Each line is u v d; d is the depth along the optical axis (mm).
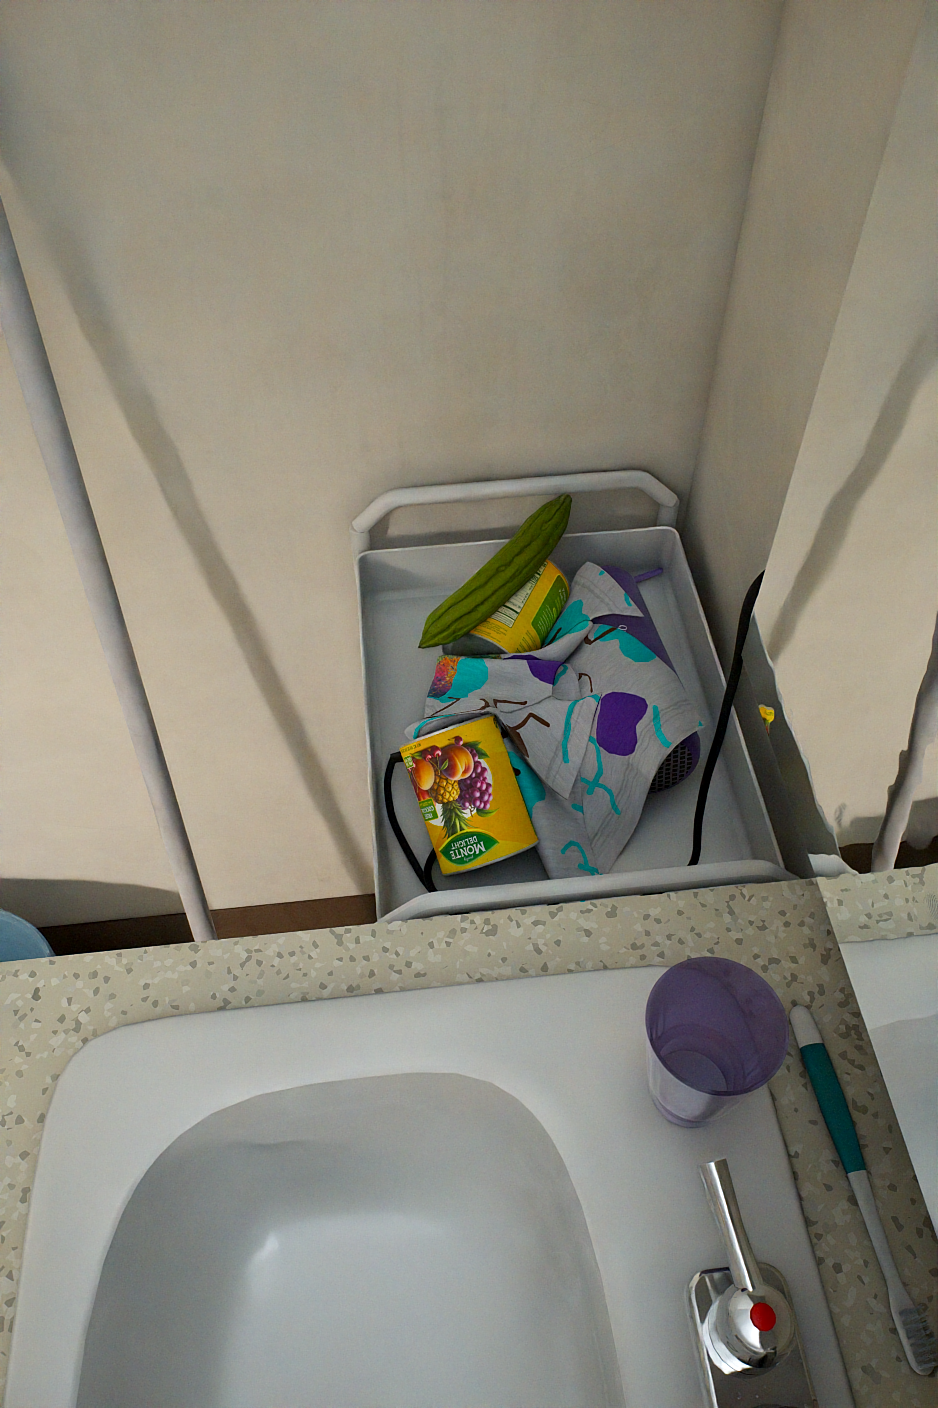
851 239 626
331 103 708
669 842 861
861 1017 653
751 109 741
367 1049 632
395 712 942
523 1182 673
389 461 945
